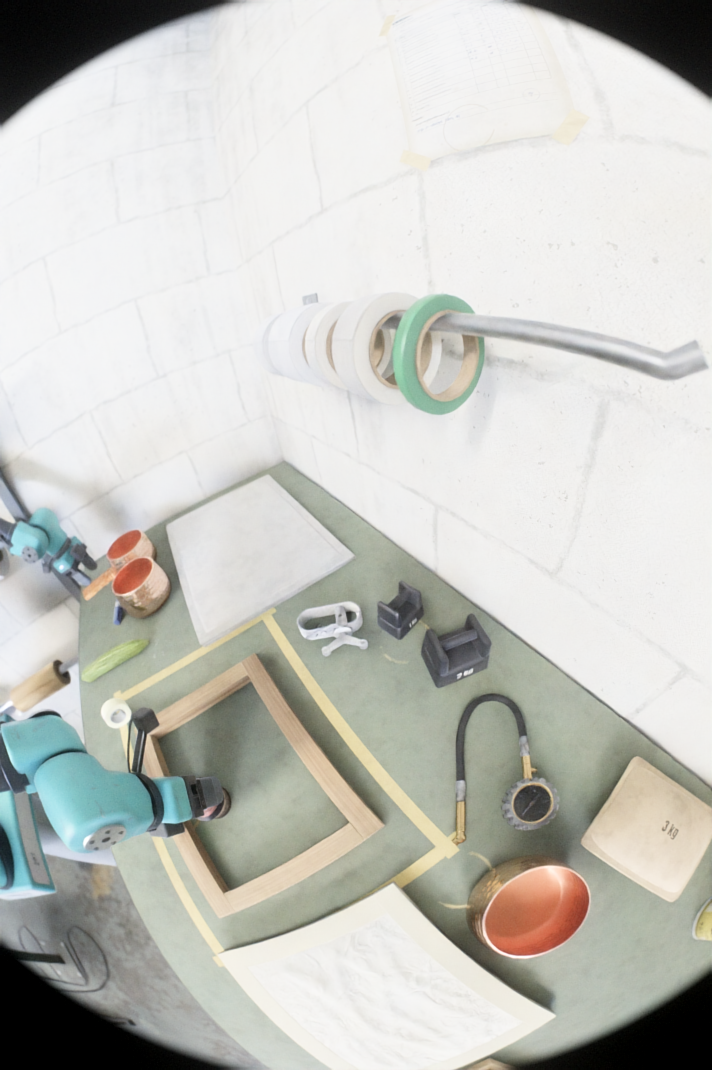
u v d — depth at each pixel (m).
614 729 0.348
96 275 0.470
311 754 0.379
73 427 0.639
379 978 0.126
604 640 0.358
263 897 0.220
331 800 0.345
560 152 0.112
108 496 0.799
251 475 1.095
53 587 0.763
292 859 0.266
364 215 0.315
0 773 0.102
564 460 0.309
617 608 0.323
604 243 0.152
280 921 0.204
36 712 0.184
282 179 0.362
